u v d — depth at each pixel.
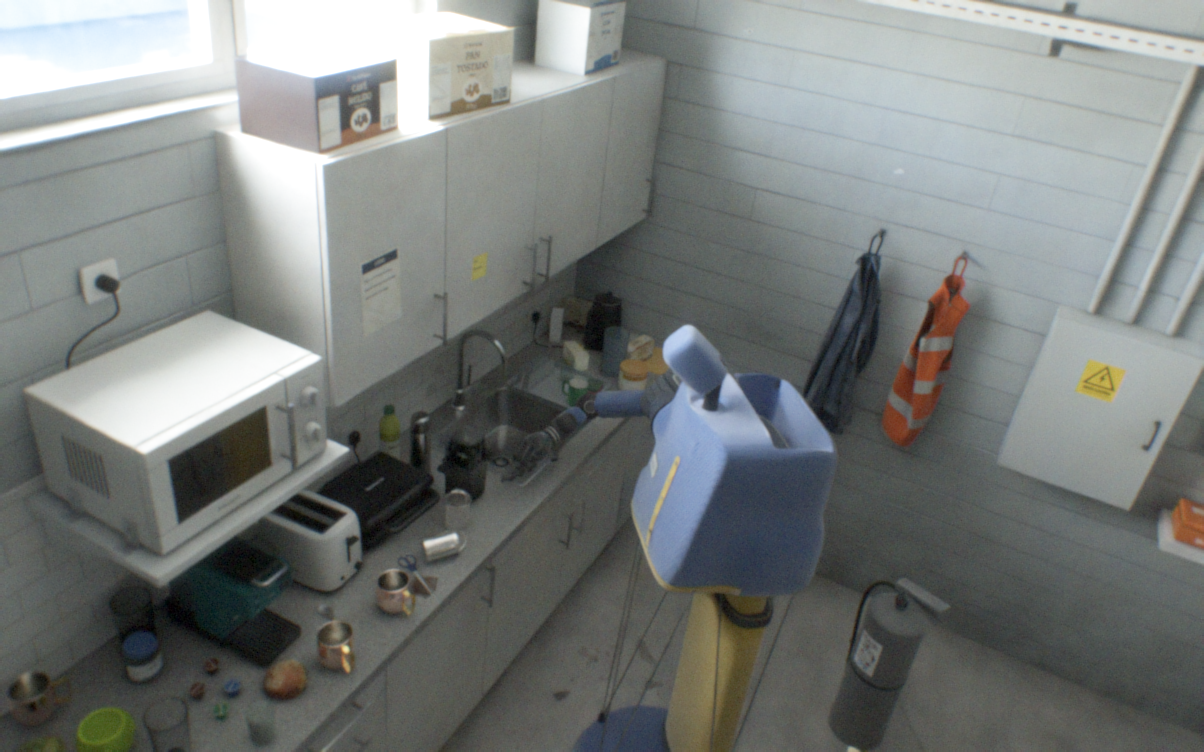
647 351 3.764
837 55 3.124
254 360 1.964
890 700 3.155
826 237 3.404
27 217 1.718
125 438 1.679
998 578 3.653
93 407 1.750
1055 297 3.110
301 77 1.898
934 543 3.725
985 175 3.057
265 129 1.999
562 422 2.898
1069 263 3.045
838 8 3.061
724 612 2.442
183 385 1.851
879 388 3.555
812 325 3.579
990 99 2.956
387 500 2.633
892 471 3.680
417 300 2.409
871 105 3.142
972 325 3.283
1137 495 3.252
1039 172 2.975
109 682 2.131
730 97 3.361
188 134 1.984
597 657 3.511
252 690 2.160
